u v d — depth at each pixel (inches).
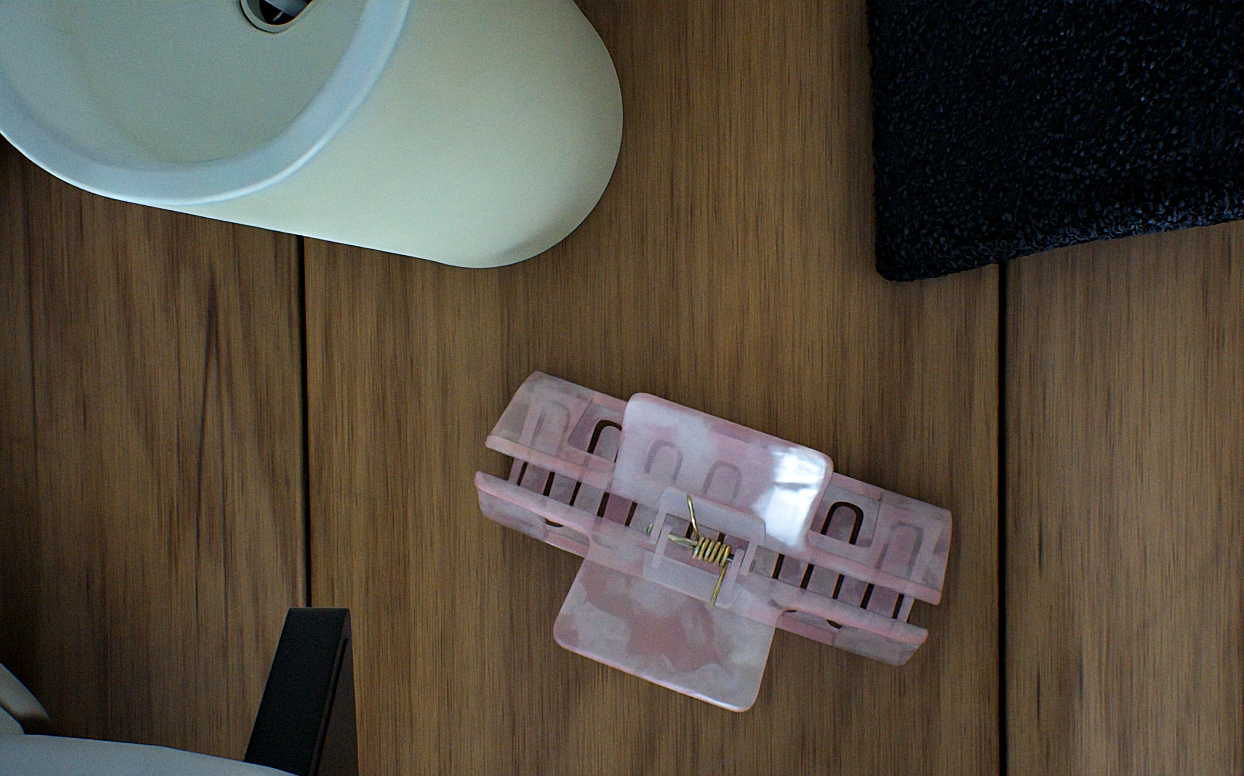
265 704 3.08
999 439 12.10
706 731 12.31
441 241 9.80
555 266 12.34
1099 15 10.50
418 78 6.68
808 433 12.02
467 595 12.64
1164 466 11.49
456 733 12.72
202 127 7.82
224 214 7.06
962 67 11.06
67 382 13.23
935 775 11.97
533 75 8.59
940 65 11.13
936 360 11.79
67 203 13.13
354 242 9.15
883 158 11.35
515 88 8.27
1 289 13.30
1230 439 11.39
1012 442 11.70
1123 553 11.59
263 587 12.98
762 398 12.07
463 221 9.39
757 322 12.05
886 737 12.03
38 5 7.41
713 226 12.07
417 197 8.12
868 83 11.78
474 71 7.40
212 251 12.90
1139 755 11.65
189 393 13.01
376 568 12.78
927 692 11.94
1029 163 10.84
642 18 12.10
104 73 7.76
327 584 12.88
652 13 12.08
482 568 12.60
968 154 11.09
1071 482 11.63
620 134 12.04
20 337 13.29
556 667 12.52
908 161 11.26
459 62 7.11
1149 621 11.58
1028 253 11.44
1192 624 11.52
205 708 13.14
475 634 12.64
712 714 12.29
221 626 13.07
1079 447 11.60
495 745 12.66
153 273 13.02
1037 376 11.64
